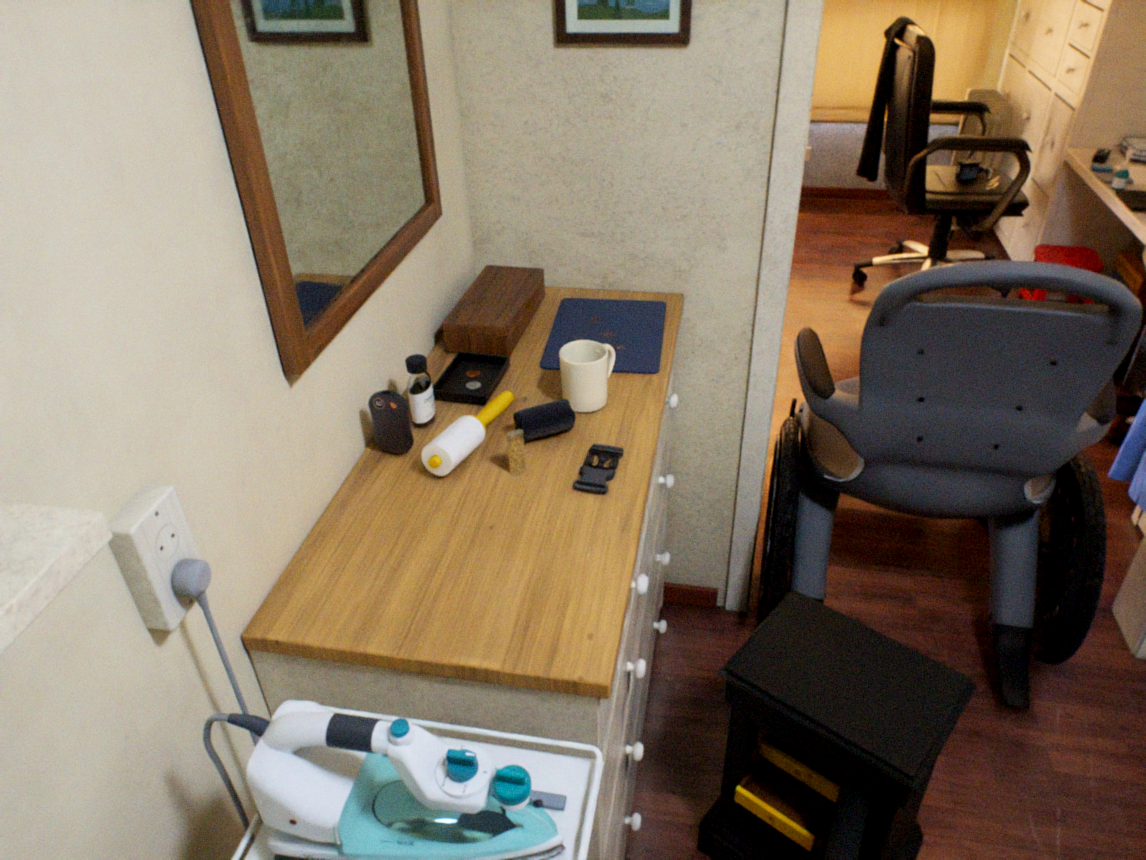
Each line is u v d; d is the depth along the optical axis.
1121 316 1.444
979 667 2.073
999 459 1.746
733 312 1.787
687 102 1.571
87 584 0.768
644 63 1.547
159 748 0.892
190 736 0.945
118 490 0.797
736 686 1.419
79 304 0.730
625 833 1.598
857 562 2.387
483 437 1.317
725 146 1.602
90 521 0.529
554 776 0.901
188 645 0.927
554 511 1.199
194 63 0.854
